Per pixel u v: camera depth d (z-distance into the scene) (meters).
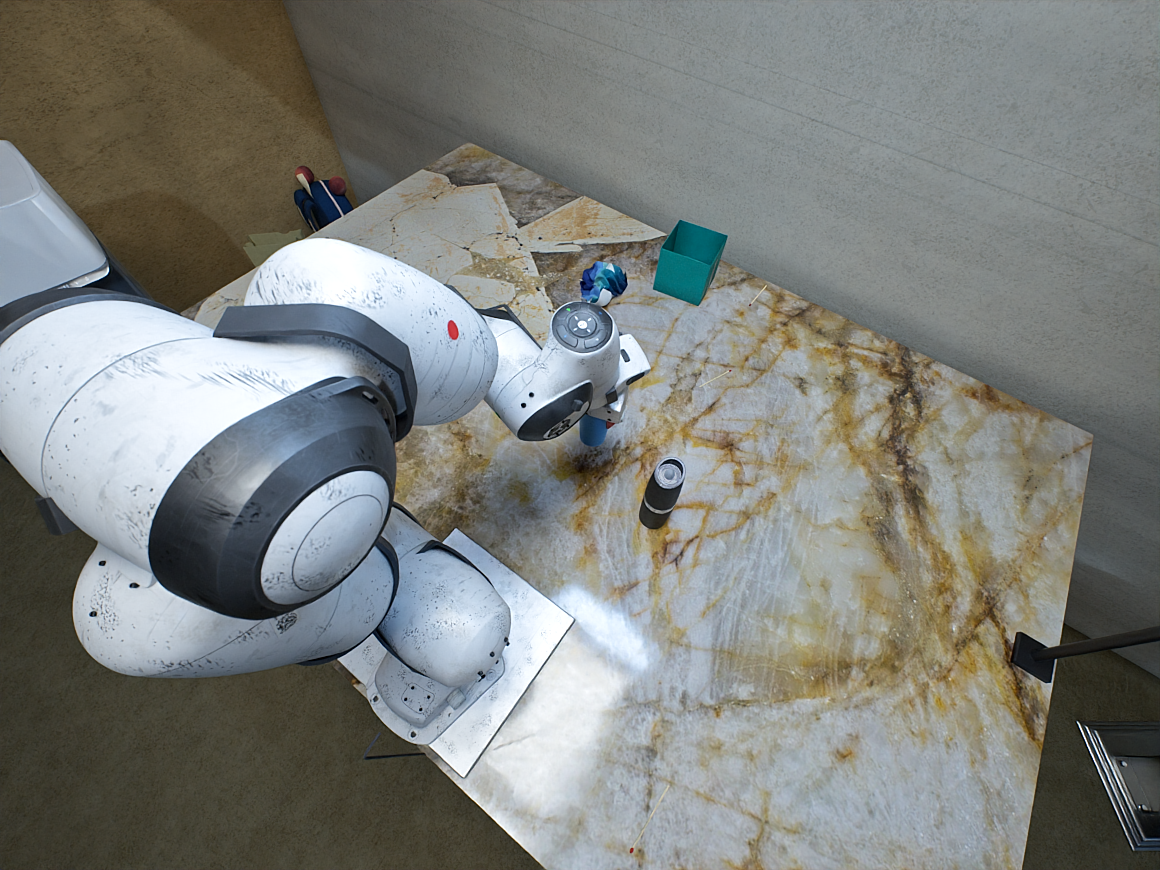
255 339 0.252
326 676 1.452
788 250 1.315
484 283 1.291
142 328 0.228
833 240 1.228
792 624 0.870
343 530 0.216
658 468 0.814
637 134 1.343
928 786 0.752
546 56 1.343
